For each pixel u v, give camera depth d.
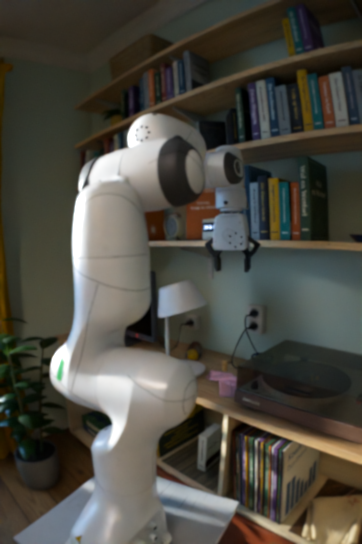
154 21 1.446
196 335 1.667
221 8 1.166
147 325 1.573
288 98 0.886
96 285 0.436
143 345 1.696
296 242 0.955
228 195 0.870
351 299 1.051
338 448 0.729
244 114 1.032
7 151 1.753
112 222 0.422
